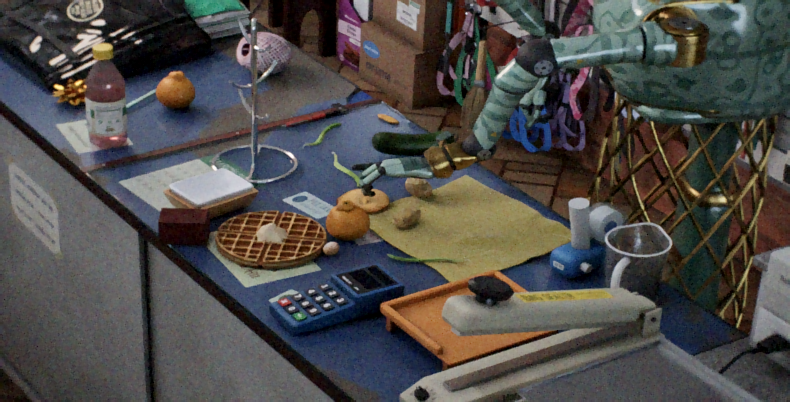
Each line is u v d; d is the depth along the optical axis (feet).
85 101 11.569
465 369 8.891
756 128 10.907
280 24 19.587
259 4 20.103
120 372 11.430
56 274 11.822
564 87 16.493
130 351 11.177
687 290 11.450
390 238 10.254
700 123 10.797
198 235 10.086
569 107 16.562
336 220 10.115
